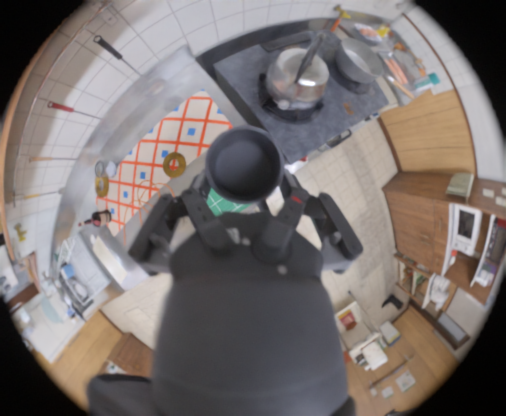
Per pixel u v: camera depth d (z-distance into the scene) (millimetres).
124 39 133
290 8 232
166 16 140
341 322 1312
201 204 92
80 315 664
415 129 748
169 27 183
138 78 297
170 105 409
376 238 1417
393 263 1507
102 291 566
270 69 294
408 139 899
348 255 73
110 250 508
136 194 462
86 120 260
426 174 831
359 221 1372
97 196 460
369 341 811
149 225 84
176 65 345
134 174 449
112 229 487
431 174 767
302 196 109
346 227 85
